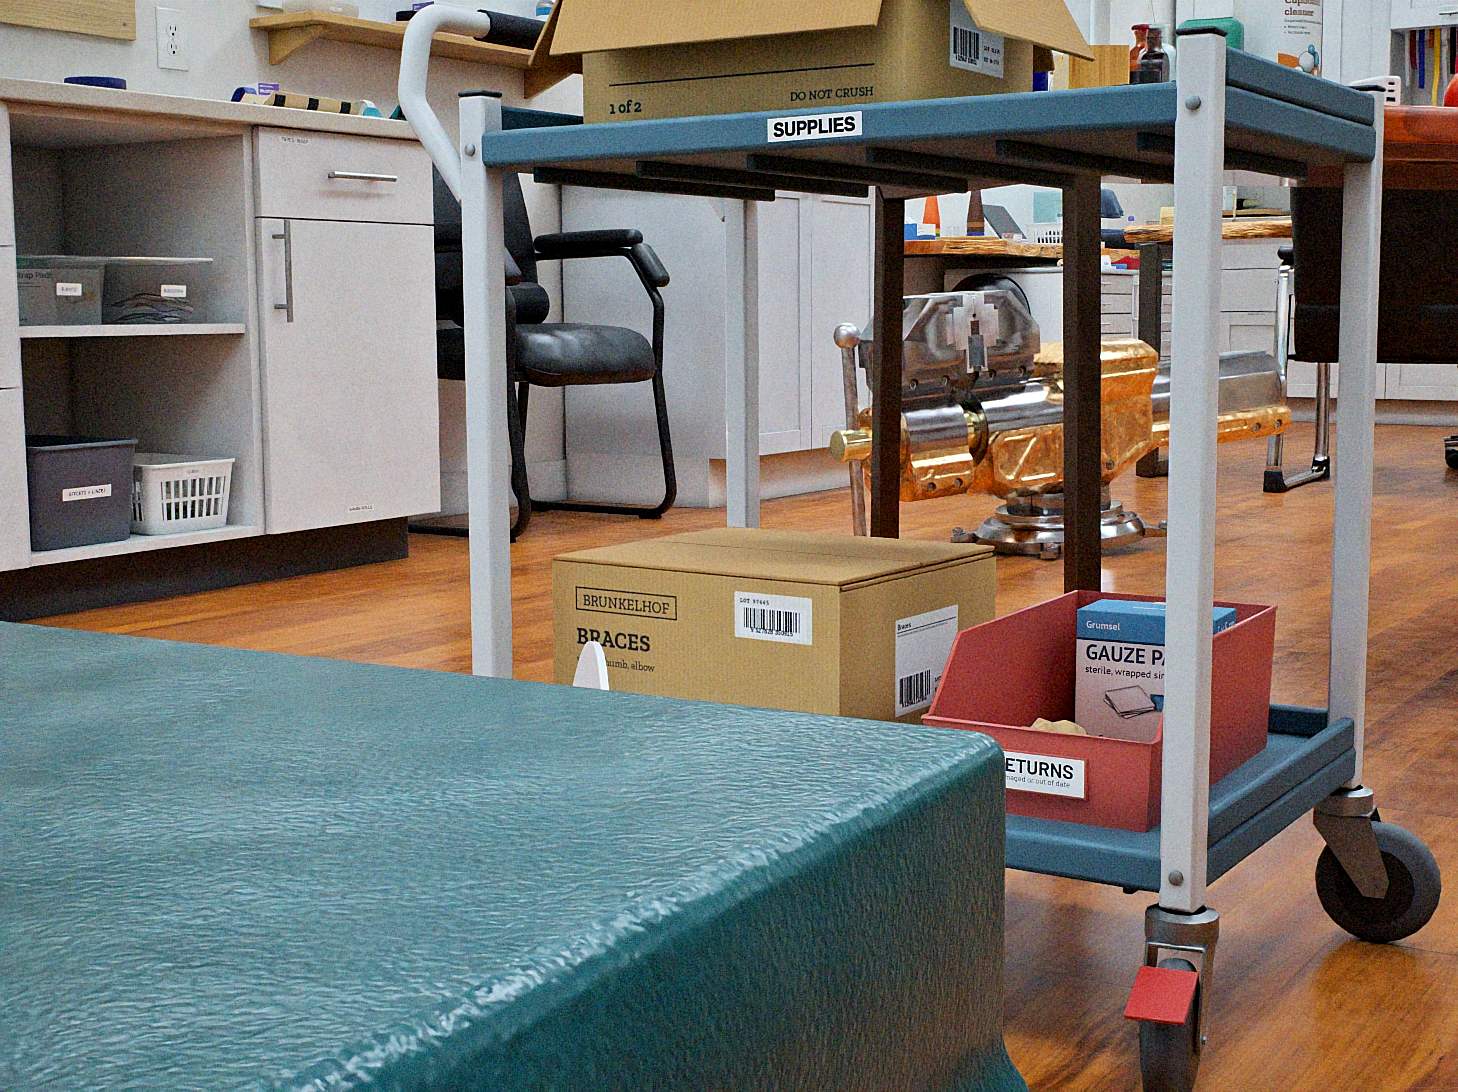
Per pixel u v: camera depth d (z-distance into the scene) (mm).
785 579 1446
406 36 1540
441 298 4534
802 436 5234
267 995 169
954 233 7355
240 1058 155
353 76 4512
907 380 3841
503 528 1542
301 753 262
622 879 203
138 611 3349
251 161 3543
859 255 5449
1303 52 1432
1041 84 2453
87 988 171
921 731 274
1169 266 7658
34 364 3790
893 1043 238
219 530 3546
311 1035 160
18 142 3643
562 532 4499
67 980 173
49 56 3804
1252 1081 1286
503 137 1481
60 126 3341
